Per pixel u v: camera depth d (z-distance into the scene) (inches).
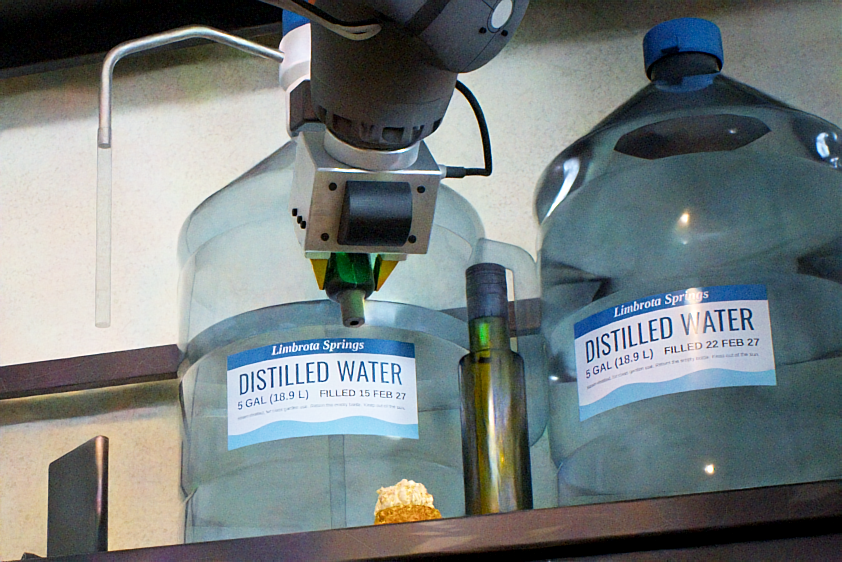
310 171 62.36
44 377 83.78
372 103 60.12
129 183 88.54
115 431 84.83
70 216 88.91
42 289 88.15
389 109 60.17
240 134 87.63
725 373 63.46
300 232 63.46
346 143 61.82
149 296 86.41
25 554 68.02
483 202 83.07
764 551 57.46
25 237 89.27
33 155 90.54
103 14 88.60
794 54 81.00
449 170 63.41
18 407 86.61
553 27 84.68
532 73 84.29
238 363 69.32
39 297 88.06
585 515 58.77
